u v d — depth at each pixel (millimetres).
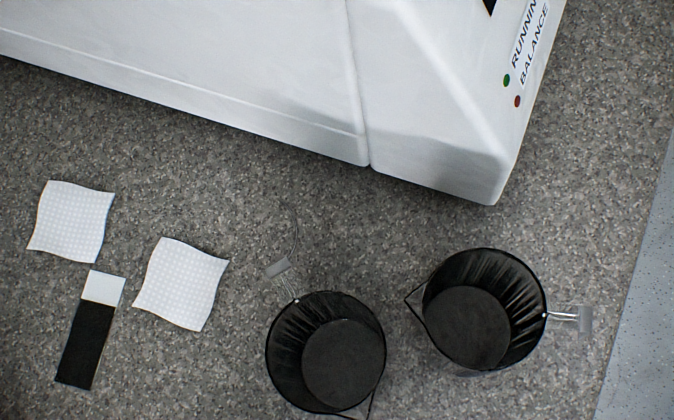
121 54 441
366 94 366
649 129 491
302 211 502
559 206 485
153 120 529
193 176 516
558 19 416
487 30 339
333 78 361
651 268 1355
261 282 494
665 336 1325
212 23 349
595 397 457
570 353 463
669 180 1389
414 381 469
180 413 479
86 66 492
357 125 417
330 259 493
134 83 490
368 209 498
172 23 366
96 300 502
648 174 484
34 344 500
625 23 509
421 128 385
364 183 502
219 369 483
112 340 495
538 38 394
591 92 501
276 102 426
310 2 294
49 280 510
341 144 459
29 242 516
